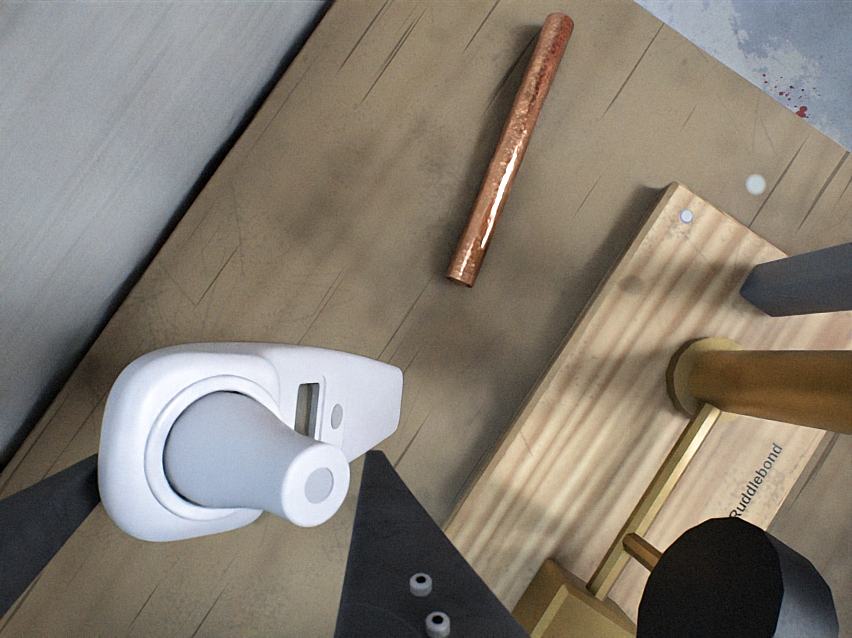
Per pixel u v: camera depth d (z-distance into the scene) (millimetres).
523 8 297
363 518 93
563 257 295
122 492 98
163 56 218
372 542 86
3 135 175
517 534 272
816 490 299
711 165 301
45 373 279
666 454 277
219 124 285
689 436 256
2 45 157
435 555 83
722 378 241
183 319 283
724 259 281
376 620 70
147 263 304
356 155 290
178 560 280
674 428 277
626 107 299
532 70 282
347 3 292
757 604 166
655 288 279
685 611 190
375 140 291
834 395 180
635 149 299
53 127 190
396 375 228
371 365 200
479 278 292
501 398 291
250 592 281
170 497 102
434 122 293
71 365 297
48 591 276
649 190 299
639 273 279
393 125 292
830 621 162
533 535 272
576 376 275
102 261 265
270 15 267
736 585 178
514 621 71
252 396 115
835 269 219
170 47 218
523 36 297
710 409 256
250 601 281
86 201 228
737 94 303
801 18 1237
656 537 275
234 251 286
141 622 278
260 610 281
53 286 243
